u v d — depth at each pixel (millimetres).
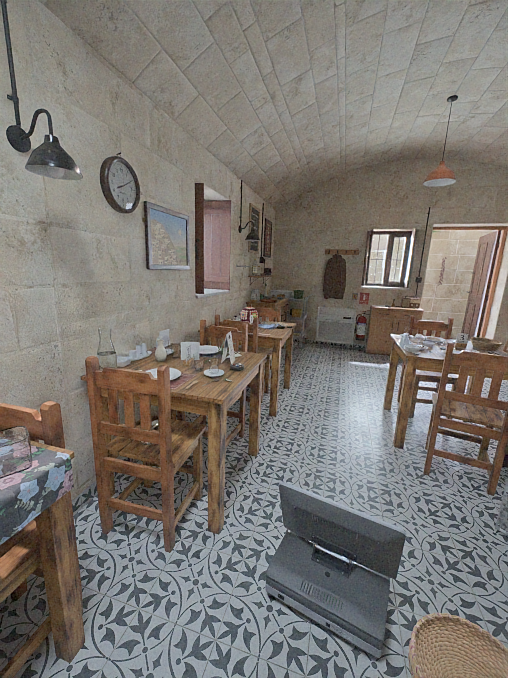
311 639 1114
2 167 1142
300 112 2802
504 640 1132
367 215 4905
